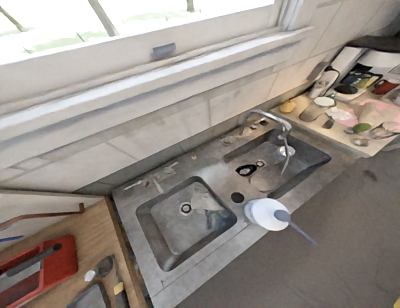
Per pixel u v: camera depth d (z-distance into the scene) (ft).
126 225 1.710
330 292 2.894
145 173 2.177
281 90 2.392
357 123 2.340
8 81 0.728
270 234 3.641
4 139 0.741
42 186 1.315
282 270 3.178
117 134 1.286
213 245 1.494
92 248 1.637
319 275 3.070
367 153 1.961
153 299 1.276
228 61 1.109
